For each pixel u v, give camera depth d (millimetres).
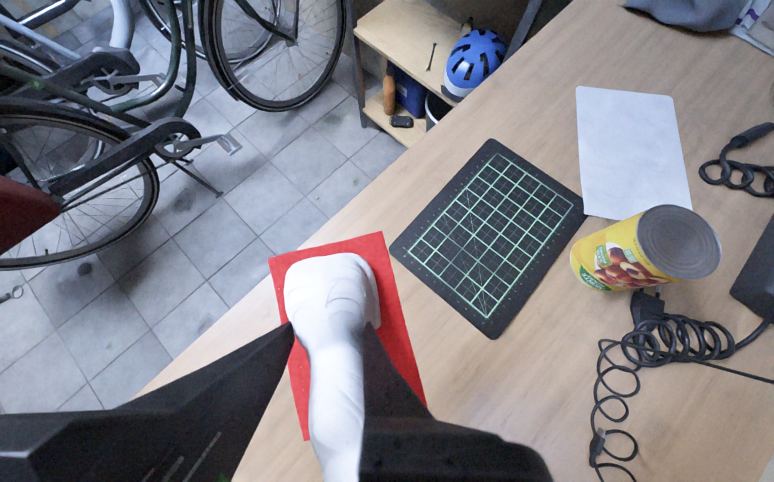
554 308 341
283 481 294
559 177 394
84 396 1121
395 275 357
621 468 289
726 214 373
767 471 289
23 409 1111
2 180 765
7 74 721
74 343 1183
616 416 306
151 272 1268
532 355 326
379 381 75
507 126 421
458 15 966
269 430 308
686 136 410
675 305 340
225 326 342
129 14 1170
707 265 253
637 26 476
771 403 307
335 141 1459
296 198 1365
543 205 378
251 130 1488
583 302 343
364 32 975
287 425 309
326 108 1523
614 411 308
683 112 423
